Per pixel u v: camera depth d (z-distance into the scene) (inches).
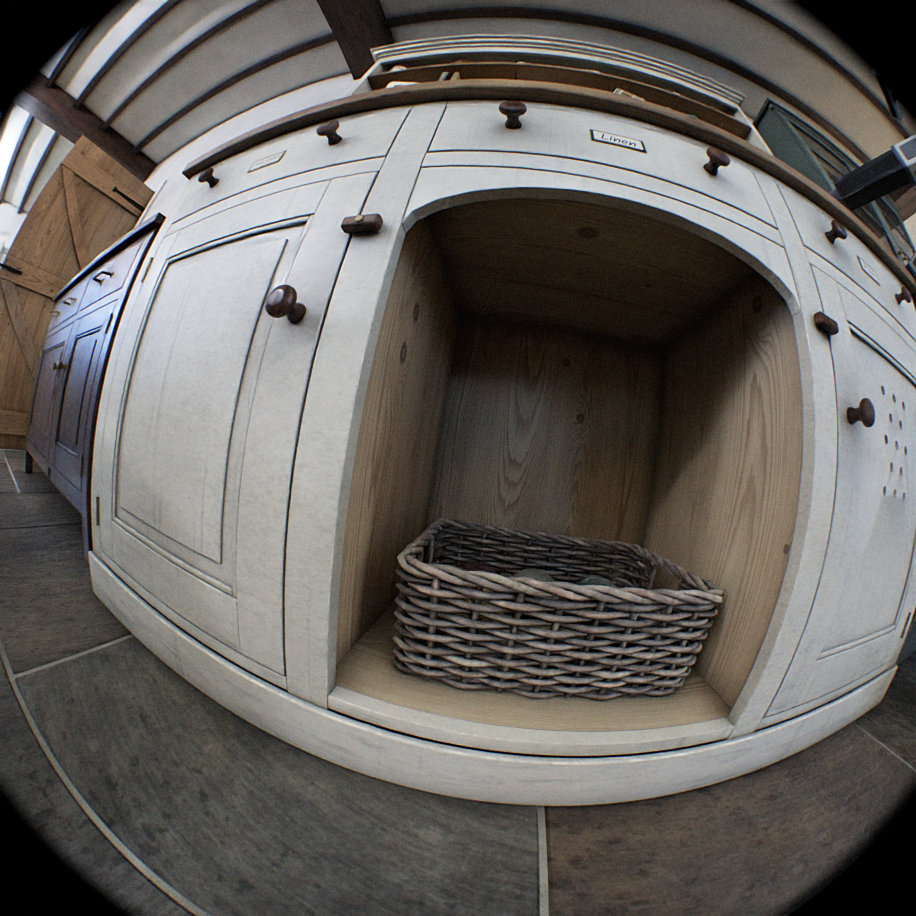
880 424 6.97
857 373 7.42
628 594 11.21
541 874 4.38
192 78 22.82
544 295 21.68
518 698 11.60
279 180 11.77
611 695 11.26
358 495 13.12
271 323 10.98
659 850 4.13
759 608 9.73
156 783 4.01
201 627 10.88
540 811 7.82
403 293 14.06
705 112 18.86
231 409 11.13
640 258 14.62
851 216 5.85
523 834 6.51
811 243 7.60
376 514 15.49
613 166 9.42
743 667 9.21
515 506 26.81
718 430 16.24
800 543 7.87
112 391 12.88
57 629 7.16
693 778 7.03
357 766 9.18
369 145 11.02
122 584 11.79
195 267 12.32
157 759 5.15
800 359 8.52
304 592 10.16
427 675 12.08
